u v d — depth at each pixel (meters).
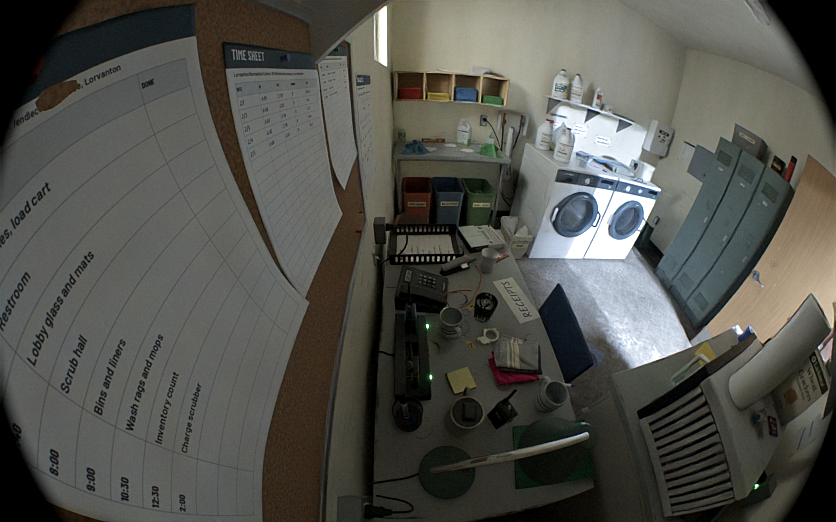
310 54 0.235
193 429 0.088
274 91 0.192
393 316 0.937
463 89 1.784
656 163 2.314
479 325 0.912
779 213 0.578
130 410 0.052
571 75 1.757
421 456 0.577
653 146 2.040
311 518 0.213
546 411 0.623
